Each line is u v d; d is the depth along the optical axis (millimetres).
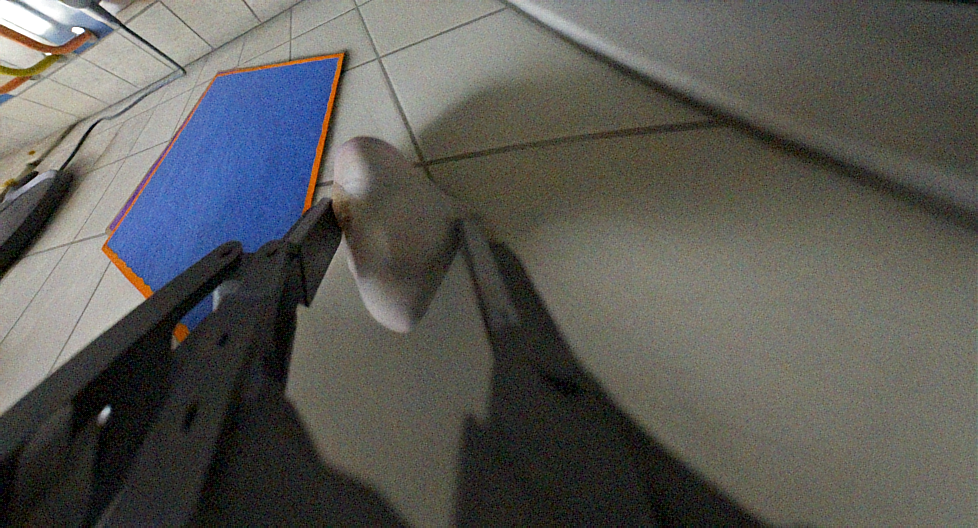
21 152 629
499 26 157
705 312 77
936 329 71
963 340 70
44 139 605
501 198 104
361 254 82
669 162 93
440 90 149
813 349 72
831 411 69
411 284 69
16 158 609
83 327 183
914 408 68
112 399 56
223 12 362
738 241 81
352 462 88
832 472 66
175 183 227
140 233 208
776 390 71
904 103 82
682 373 74
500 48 147
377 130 155
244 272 78
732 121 94
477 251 68
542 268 89
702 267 80
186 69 440
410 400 88
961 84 82
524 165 107
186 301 67
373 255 76
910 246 76
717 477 68
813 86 88
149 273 177
